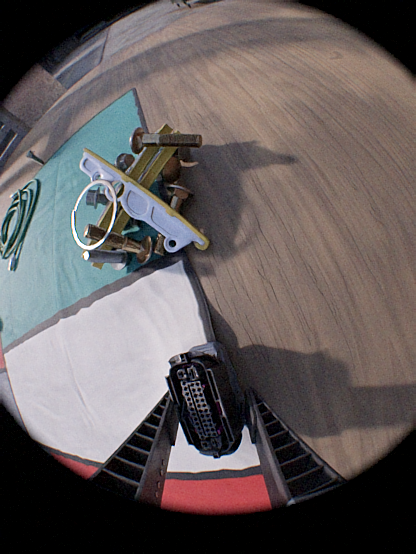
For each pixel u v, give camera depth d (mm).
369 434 99
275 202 169
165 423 90
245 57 235
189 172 202
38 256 259
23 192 340
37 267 254
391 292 125
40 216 284
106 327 189
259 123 193
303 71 198
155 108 253
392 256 131
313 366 131
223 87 225
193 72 256
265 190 174
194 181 197
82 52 3375
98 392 175
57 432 180
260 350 146
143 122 250
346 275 140
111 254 174
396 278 126
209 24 321
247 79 218
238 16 304
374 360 118
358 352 123
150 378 163
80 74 2177
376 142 152
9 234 330
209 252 176
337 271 142
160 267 182
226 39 270
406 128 144
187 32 332
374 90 164
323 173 162
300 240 156
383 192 142
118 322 185
